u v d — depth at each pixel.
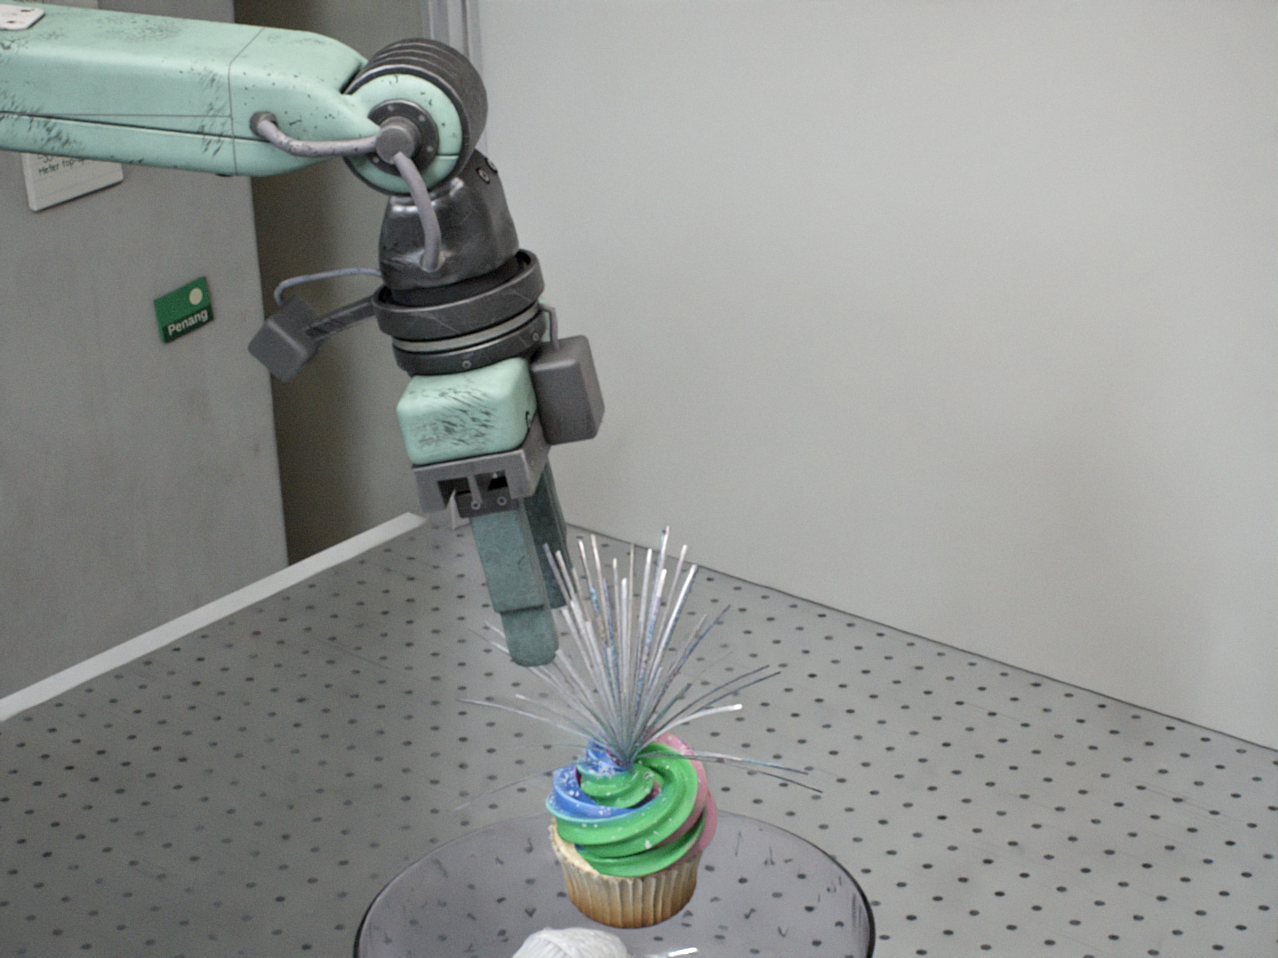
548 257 1.983
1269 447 1.631
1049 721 1.746
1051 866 1.584
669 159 1.874
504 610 1.132
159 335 2.570
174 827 1.666
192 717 1.798
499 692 1.813
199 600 2.687
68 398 2.505
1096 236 1.664
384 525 2.080
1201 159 1.598
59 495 2.523
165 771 1.731
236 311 2.636
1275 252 1.585
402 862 1.618
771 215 1.830
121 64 1.061
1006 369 1.742
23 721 1.802
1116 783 1.670
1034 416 1.739
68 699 1.828
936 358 1.776
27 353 2.458
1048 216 1.682
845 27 1.738
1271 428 1.626
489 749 1.742
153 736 1.775
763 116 1.807
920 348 1.782
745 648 1.858
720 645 1.865
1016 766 1.695
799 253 1.824
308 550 3.101
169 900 1.589
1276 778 1.668
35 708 1.818
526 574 1.124
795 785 1.683
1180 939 1.509
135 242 2.522
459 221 1.080
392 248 1.087
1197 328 1.637
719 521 1.955
